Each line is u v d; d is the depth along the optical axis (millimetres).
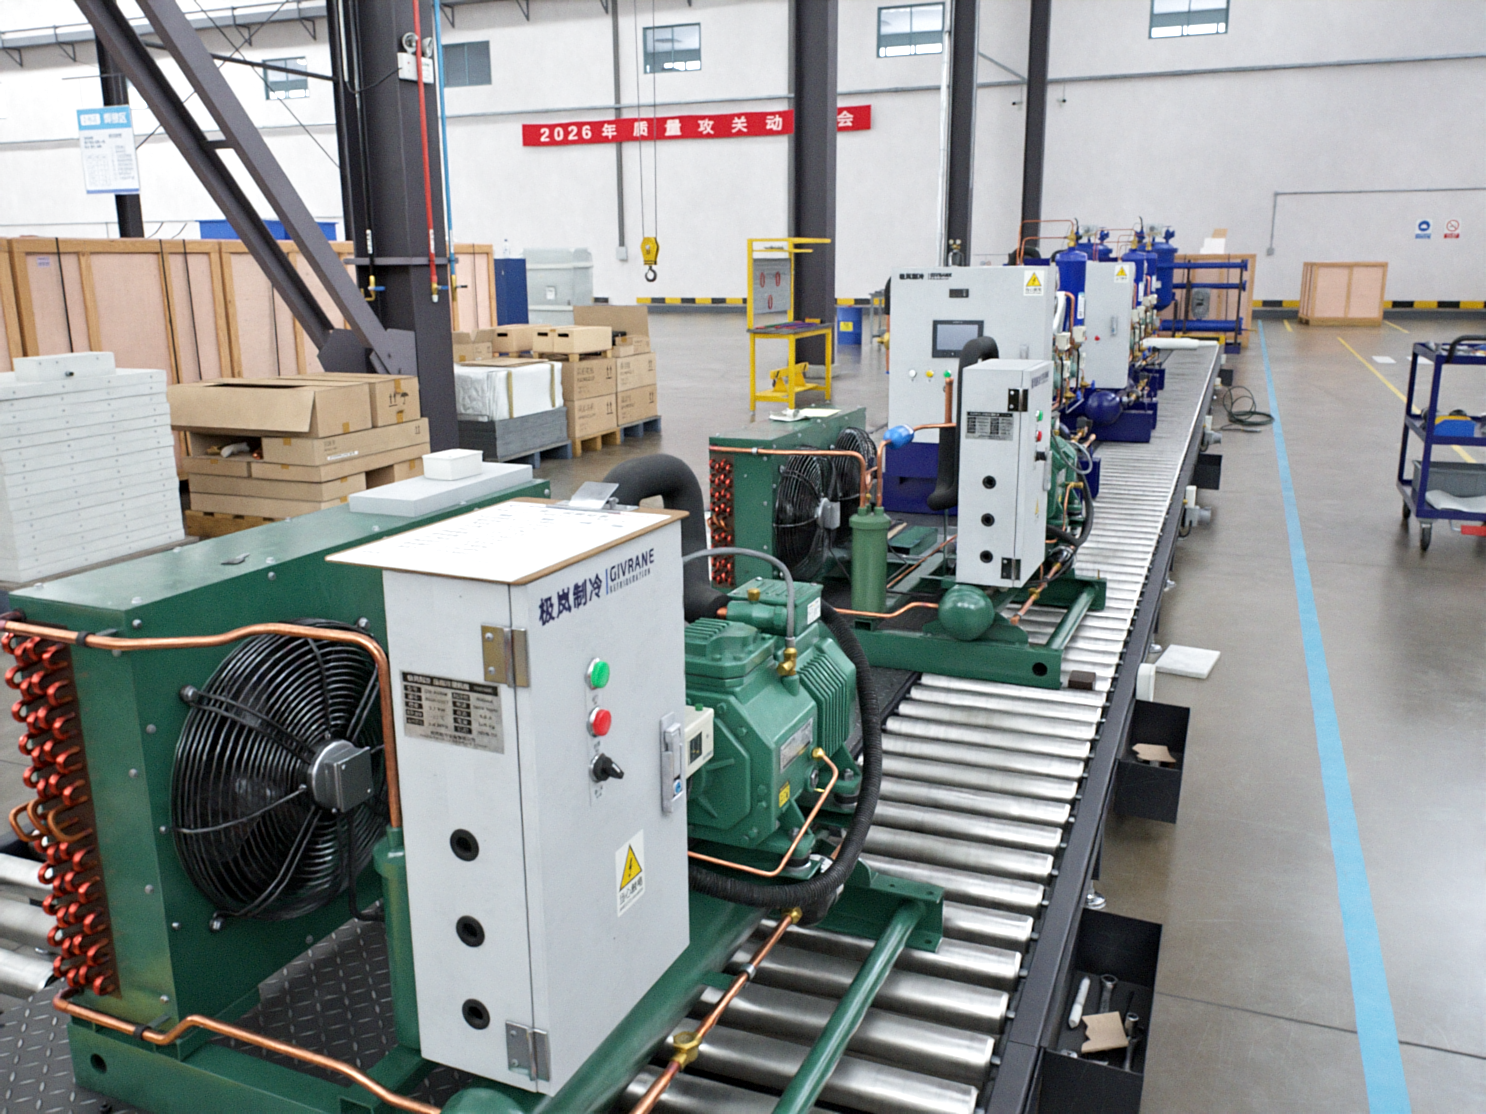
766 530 3237
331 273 6122
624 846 1296
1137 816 2733
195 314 7010
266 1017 1728
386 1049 1656
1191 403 8756
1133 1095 1695
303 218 5909
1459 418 5588
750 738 1537
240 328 7333
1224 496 6786
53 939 1505
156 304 6753
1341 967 2302
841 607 3728
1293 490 6939
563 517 1332
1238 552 5510
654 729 1336
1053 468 3393
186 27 5178
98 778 1439
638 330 9408
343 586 1676
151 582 1472
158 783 1421
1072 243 5604
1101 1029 1960
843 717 1786
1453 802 2988
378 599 1744
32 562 4706
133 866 1450
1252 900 2543
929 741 2688
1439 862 2695
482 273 9608
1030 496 2994
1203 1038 2097
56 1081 1597
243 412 5685
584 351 8316
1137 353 7313
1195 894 2569
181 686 1439
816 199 13348
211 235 7635
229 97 5425
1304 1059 2040
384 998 1770
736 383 13130
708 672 1562
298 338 7762
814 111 13143
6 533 4631
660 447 8718
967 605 2980
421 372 6865
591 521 1311
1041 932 1943
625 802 1290
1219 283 16993
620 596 1240
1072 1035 1966
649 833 1348
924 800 2448
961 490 2988
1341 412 10324
